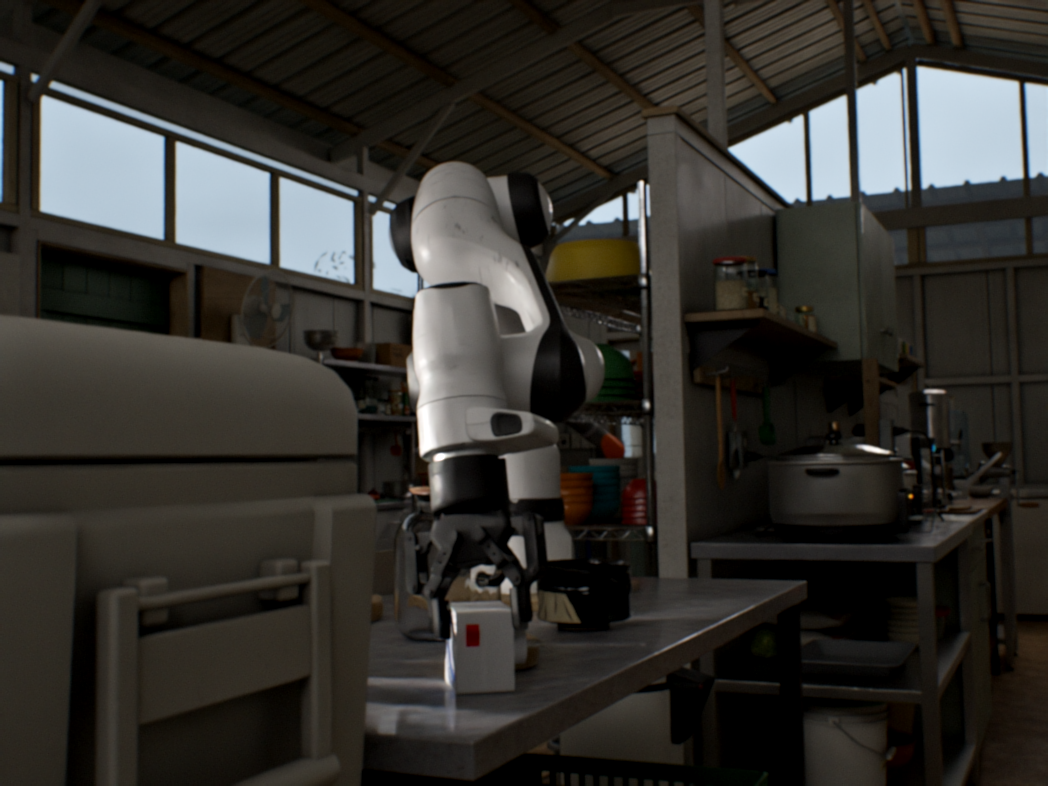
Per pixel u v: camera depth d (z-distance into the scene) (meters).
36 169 5.171
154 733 0.672
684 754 3.155
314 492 0.811
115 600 0.610
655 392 3.244
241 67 6.555
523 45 7.308
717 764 3.141
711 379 3.398
